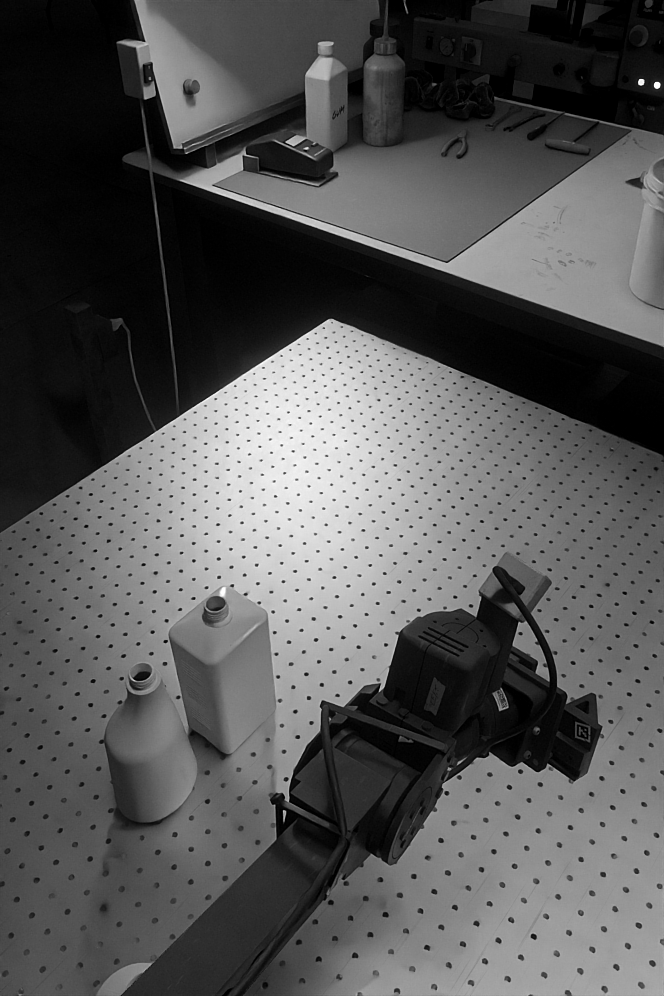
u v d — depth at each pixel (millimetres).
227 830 942
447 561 1233
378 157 1919
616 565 1224
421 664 555
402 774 530
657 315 1420
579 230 1651
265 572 1221
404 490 1345
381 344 1652
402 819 510
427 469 1381
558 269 1539
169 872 909
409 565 1228
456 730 567
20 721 1046
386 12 1814
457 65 3024
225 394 1538
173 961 404
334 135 1916
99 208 3958
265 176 1849
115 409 2825
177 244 3685
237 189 1801
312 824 479
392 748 571
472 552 1245
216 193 1797
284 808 488
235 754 1010
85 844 932
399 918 872
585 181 1819
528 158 1906
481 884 896
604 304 1448
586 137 1993
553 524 1286
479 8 3084
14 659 1115
